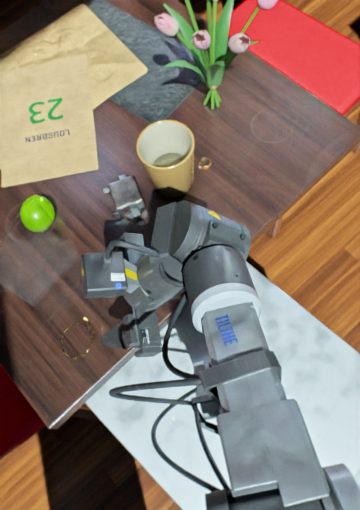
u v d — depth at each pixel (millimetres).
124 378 704
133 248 396
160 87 842
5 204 788
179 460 654
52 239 755
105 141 815
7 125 847
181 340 717
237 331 350
